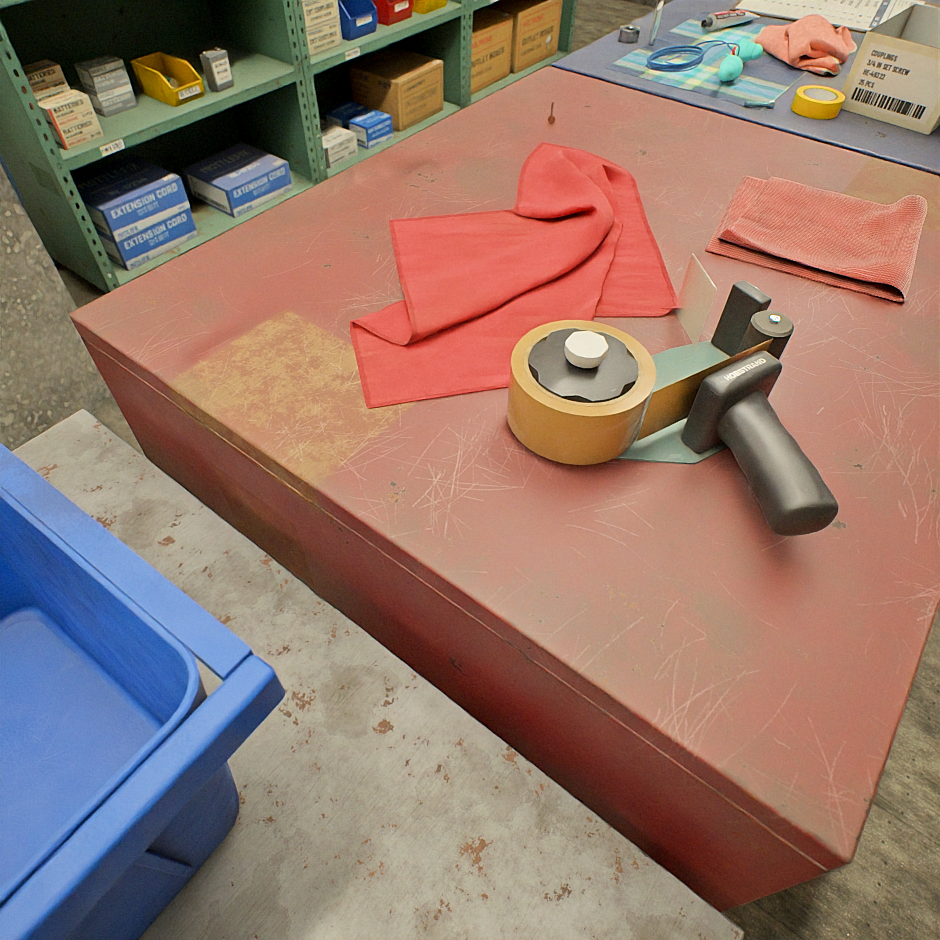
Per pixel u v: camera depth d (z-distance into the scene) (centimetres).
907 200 66.0
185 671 29.8
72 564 32.1
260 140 259.3
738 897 41.2
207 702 26.9
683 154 76.9
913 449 47.0
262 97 243.1
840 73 94.0
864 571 40.4
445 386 50.7
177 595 30.1
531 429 44.2
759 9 111.5
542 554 41.0
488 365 52.3
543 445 44.4
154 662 33.5
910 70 78.7
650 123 82.4
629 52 98.7
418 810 42.4
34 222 212.3
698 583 39.8
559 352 44.4
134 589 30.2
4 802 42.0
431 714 46.4
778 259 62.3
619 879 40.0
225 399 49.7
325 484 44.5
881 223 65.0
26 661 48.1
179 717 26.5
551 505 43.5
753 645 37.2
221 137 259.7
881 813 120.4
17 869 39.6
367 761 44.3
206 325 55.4
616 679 35.8
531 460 46.0
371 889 39.6
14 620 50.1
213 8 230.8
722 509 43.4
